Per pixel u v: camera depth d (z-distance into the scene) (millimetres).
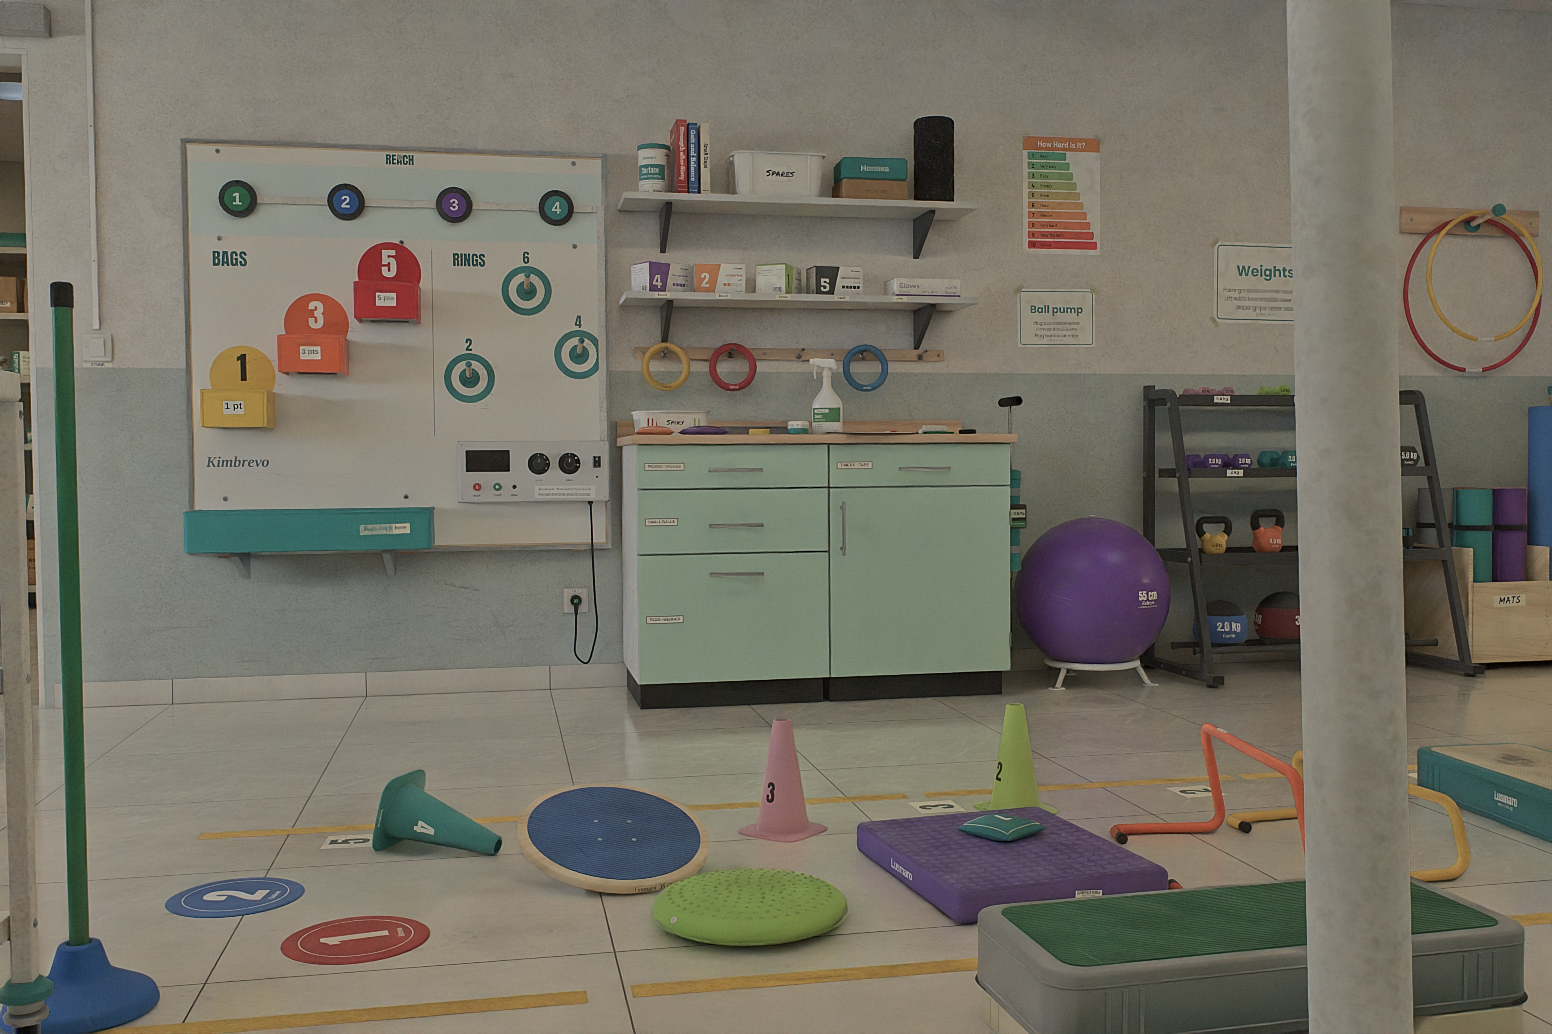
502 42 4676
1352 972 440
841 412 4832
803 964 2128
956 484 4483
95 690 4483
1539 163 5484
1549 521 5112
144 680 4513
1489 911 1889
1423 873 2510
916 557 4465
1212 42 5189
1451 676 4906
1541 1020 1895
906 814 3034
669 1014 1938
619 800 2739
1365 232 441
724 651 4350
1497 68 5432
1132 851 2732
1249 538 5290
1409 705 4333
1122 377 5164
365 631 4654
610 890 2466
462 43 4650
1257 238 5253
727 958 2157
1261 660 5307
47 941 2258
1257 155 5241
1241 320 5251
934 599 4482
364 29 4587
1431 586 5198
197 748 3809
